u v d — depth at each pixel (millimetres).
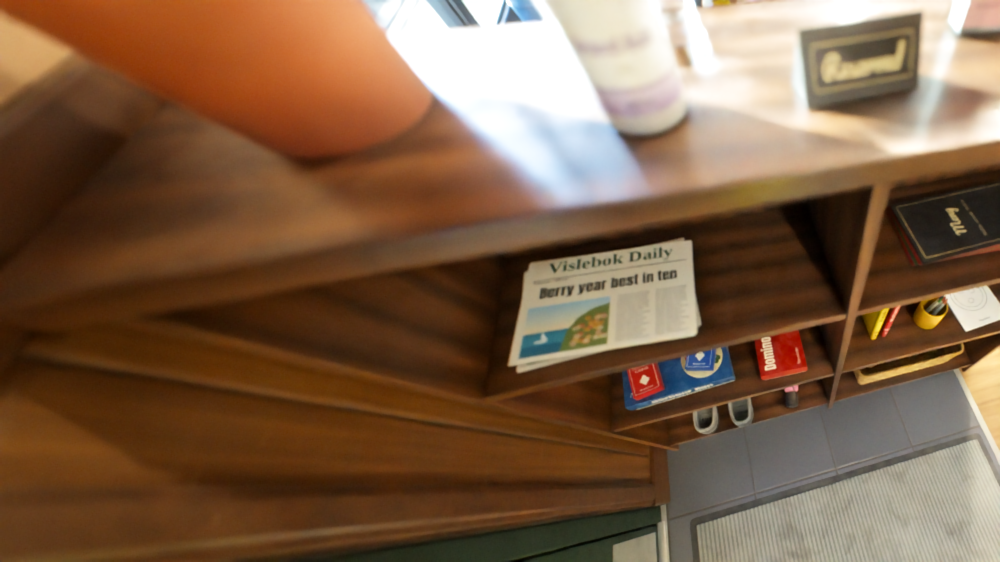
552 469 622
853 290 459
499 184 238
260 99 207
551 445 634
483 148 255
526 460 570
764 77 309
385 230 216
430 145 255
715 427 1056
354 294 343
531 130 266
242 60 193
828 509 1054
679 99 263
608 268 538
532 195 234
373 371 343
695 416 1043
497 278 533
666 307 508
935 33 355
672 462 1110
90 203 220
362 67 230
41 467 208
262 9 189
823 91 282
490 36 329
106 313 206
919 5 385
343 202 226
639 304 509
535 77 299
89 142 241
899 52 282
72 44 172
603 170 247
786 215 625
